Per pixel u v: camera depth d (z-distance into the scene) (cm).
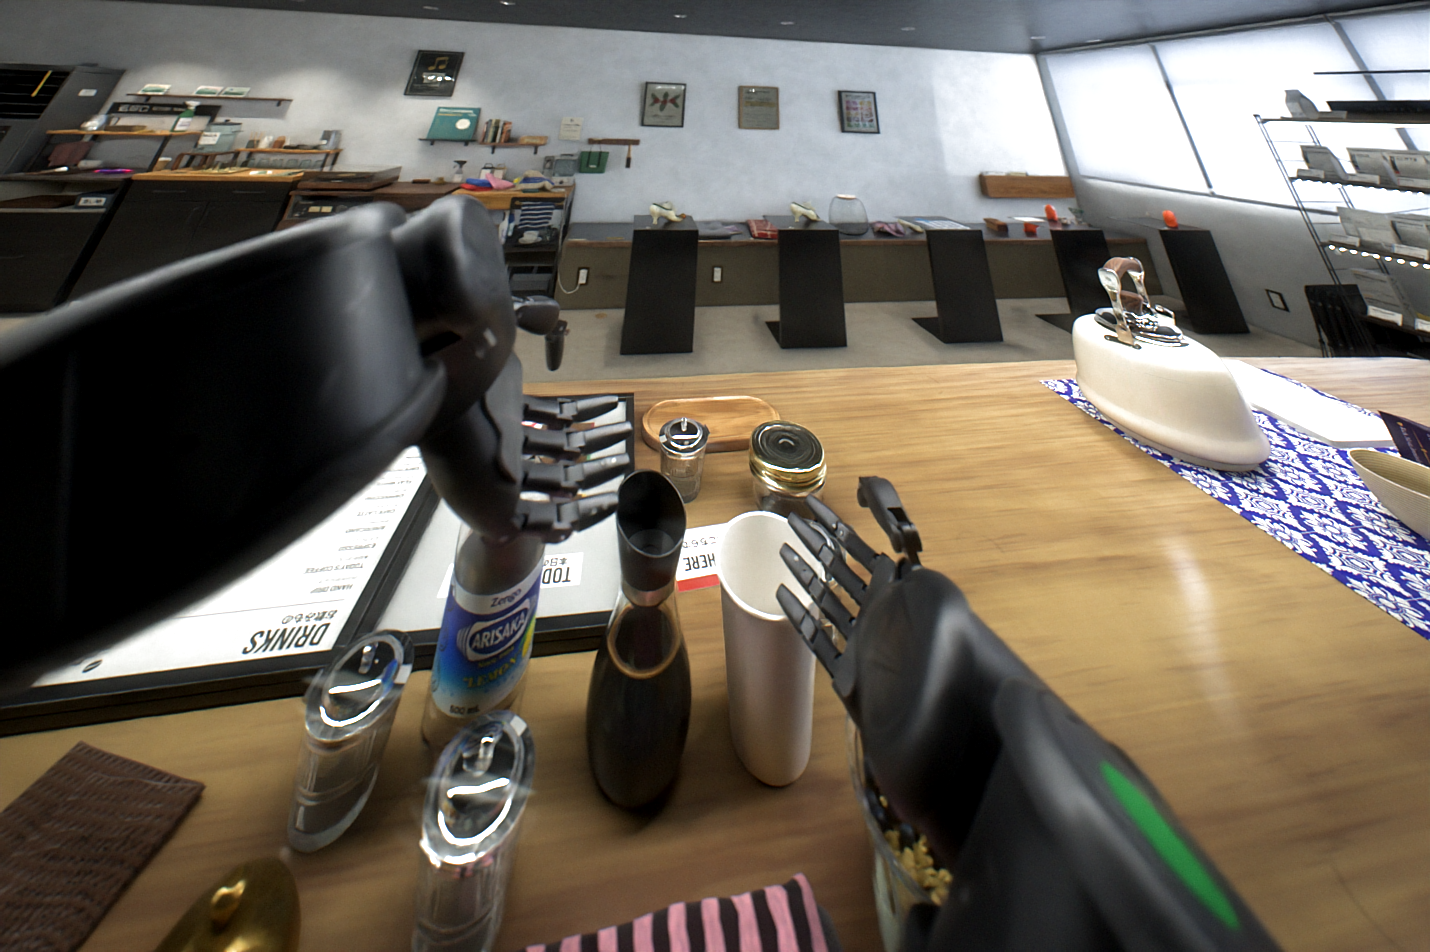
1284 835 28.0
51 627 9.0
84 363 11.2
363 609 37.4
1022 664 19.3
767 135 357.9
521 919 24.2
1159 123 317.6
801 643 31.6
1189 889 12.4
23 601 9.0
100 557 10.1
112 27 319.2
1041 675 35.6
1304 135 249.2
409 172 309.2
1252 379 77.3
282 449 11.6
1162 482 55.4
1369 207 224.7
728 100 365.2
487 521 21.0
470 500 20.5
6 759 29.2
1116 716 33.3
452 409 19.7
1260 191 263.5
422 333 18.6
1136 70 336.3
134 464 10.9
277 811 27.5
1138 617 40.1
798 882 24.3
